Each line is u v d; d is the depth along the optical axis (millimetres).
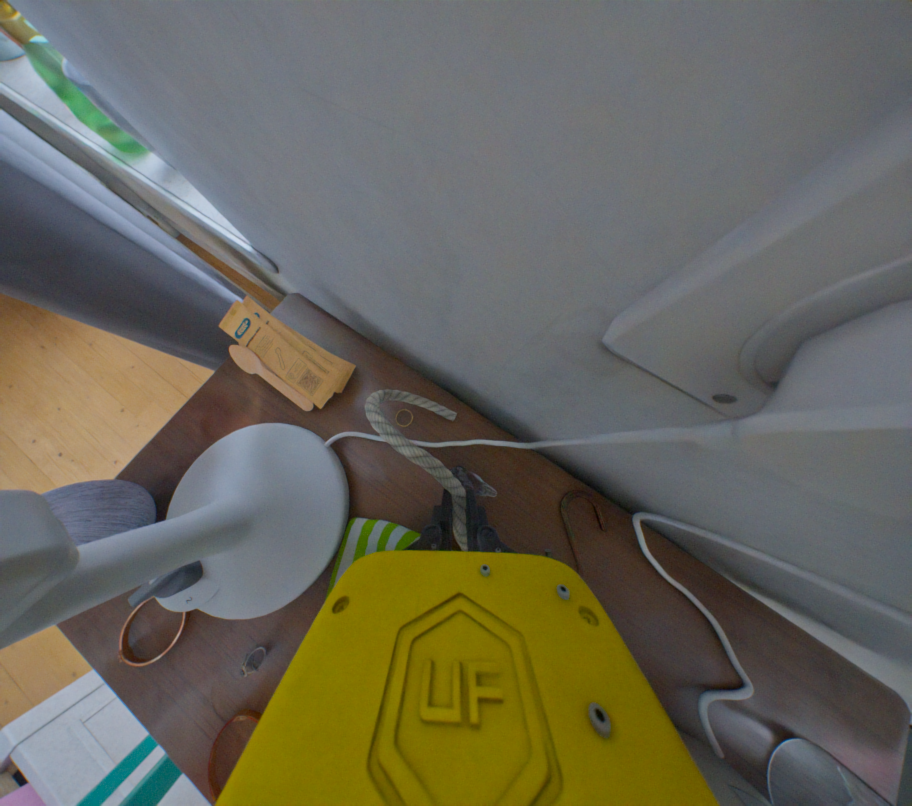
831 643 255
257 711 179
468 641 57
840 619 176
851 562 106
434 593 69
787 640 187
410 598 67
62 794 527
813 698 178
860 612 145
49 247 155
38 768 535
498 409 255
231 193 179
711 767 145
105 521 171
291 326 255
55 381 1127
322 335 252
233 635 190
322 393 227
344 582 75
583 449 197
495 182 59
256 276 1047
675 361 63
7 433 1071
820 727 174
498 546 106
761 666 183
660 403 92
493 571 76
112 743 612
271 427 213
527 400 178
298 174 106
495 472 218
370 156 75
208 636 190
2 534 67
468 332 139
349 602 68
